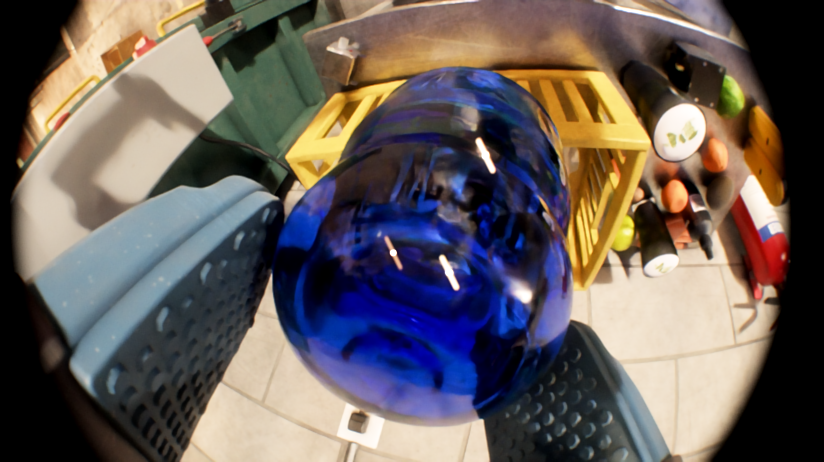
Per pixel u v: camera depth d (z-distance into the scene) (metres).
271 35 0.796
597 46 0.260
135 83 0.223
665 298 0.434
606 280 0.516
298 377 0.556
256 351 0.618
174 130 0.300
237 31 0.572
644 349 0.393
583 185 0.412
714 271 0.403
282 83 0.897
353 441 0.439
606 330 0.452
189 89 0.310
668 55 0.209
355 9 1.003
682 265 0.456
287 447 0.449
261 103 0.819
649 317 0.427
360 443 0.434
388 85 0.379
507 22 0.282
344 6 0.997
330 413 0.491
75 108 0.255
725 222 0.452
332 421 0.479
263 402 0.526
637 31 0.217
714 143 0.245
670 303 0.422
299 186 0.999
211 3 0.485
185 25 0.462
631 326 0.434
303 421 0.486
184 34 0.273
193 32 0.286
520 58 0.315
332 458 0.425
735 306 0.323
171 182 0.508
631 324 0.437
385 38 0.341
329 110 0.380
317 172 0.375
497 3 0.265
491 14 0.280
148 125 0.258
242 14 0.591
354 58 0.348
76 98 1.726
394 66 0.374
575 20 0.246
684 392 0.294
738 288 0.340
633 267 0.508
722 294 0.361
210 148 0.656
